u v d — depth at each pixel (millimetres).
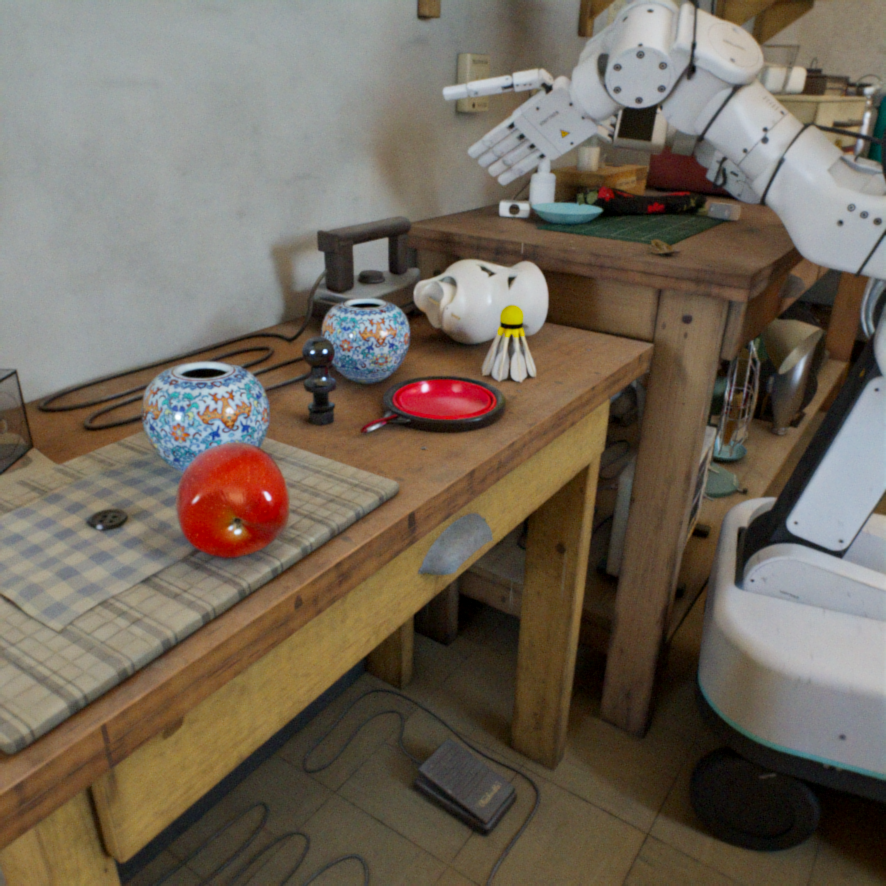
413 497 643
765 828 1169
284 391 851
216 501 500
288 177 1039
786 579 1150
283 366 924
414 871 1155
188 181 911
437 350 991
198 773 526
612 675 1383
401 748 1359
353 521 598
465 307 951
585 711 1456
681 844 1206
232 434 593
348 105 1096
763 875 1162
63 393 825
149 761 484
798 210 861
